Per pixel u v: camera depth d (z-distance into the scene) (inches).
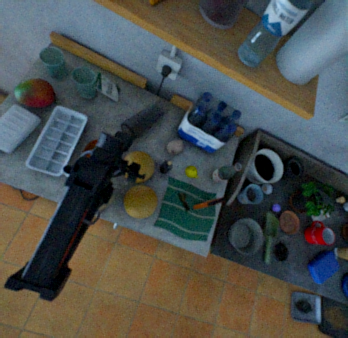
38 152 27.71
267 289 70.61
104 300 55.92
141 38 28.36
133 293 58.38
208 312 63.05
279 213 39.25
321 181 44.02
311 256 38.95
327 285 38.39
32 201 56.73
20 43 38.01
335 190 45.13
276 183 40.83
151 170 30.00
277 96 18.84
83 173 15.79
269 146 38.77
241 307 66.42
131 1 16.53
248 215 37.16
